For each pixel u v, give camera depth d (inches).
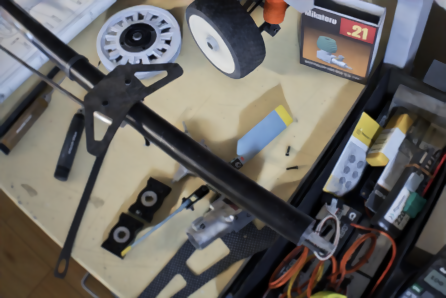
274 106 25.41
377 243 21.29
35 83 26.24
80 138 23.73
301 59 26.83
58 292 43.37
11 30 28.06
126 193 22.15
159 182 22.27
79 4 28.45
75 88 26.08
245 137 23.40
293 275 19.82
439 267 16.55
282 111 24.64
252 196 13.19
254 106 25.42
